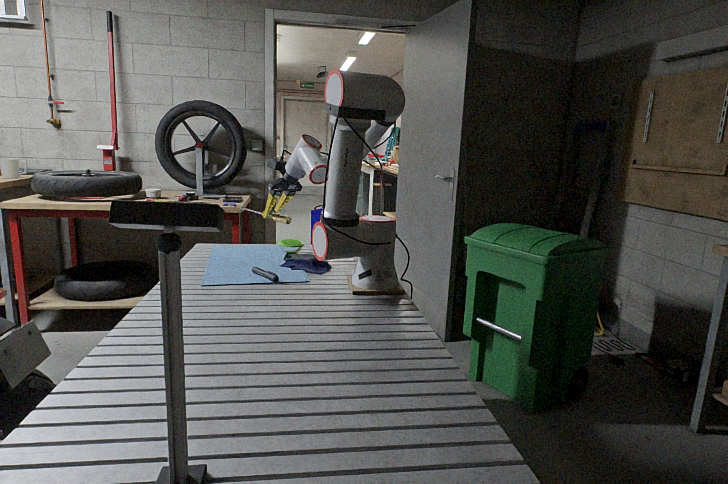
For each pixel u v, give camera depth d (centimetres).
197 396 84.5
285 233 613.4
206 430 74.9
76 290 286.0
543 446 196.3
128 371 92.3
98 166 334.6
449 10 280.0
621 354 289.1
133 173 306.8
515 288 226.2
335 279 159.5
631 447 198.1
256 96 341.1
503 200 386.8
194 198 300.1
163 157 314.1
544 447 195.7
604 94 335.8
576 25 366.1
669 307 276.4
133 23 319.5
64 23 313.3
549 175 388.4
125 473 64.7
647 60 295.4
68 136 327.7
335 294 143.8
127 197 299.4
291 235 602.4
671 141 270.5
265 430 75.5
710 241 249.8
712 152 244.0
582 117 361.0
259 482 64.1
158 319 118.9
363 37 512.1
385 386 90.8
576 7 363.2
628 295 310.1
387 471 68.1
